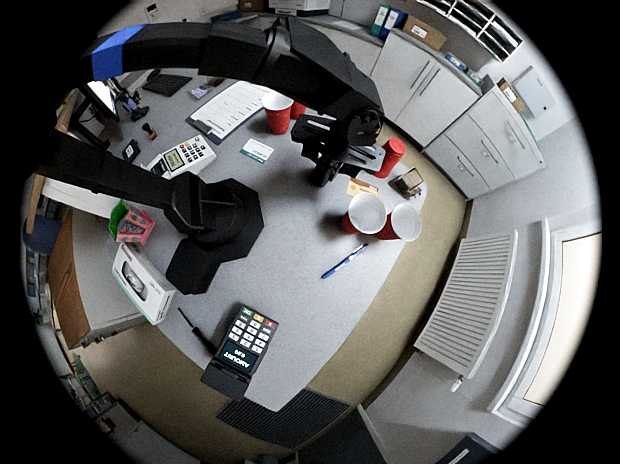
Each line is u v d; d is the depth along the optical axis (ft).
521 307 1.269
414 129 3.948
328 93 0.349
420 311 3.713
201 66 0.169
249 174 1.330
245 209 1.249
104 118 1.261
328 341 1.173
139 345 2.686
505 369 0.870
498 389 0.715
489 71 1.384
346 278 1.270
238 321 0.873
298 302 1.206
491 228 2.982
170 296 1.040
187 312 1.089
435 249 4.044
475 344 1.711
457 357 1.868
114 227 0.850
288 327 1.165
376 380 3.287
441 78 2.130
